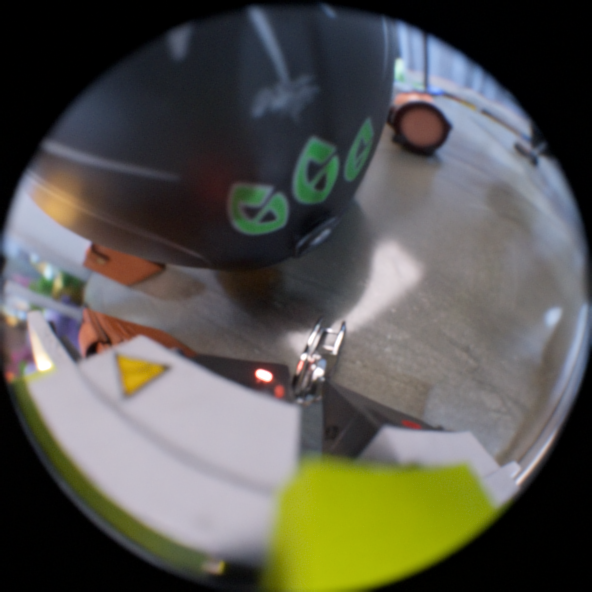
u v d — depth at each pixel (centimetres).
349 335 11.5
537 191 7.8
